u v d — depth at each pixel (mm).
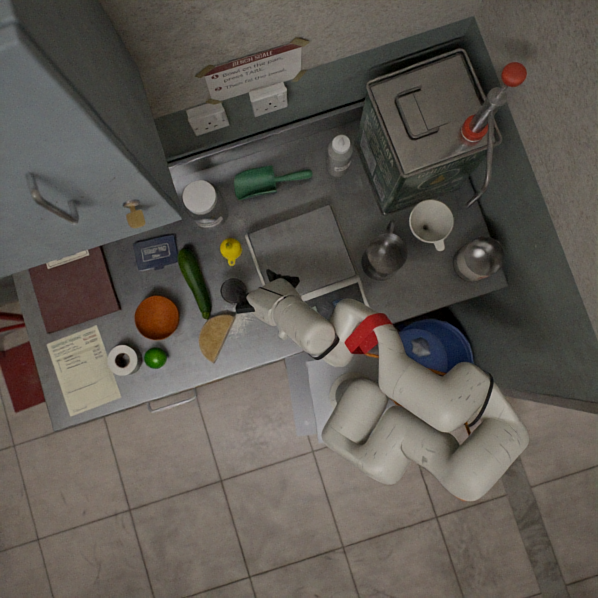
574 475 2349
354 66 1372
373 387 1231
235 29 1078
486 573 2322
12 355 2476
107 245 1617
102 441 2432
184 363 1574
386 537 2350
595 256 1132
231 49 1139
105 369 1580
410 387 1040
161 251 1591
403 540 2346
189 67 1154
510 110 1285
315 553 2354
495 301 1765
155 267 1590
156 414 2436
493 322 1844
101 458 2425
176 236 1612
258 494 2386
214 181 1625
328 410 1530
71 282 1587
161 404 2440
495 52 1269
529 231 1383
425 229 1571
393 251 1584
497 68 1283
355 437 1216
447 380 1036
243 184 1619
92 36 743
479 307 1935
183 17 996
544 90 1124
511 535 2333
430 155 1263
